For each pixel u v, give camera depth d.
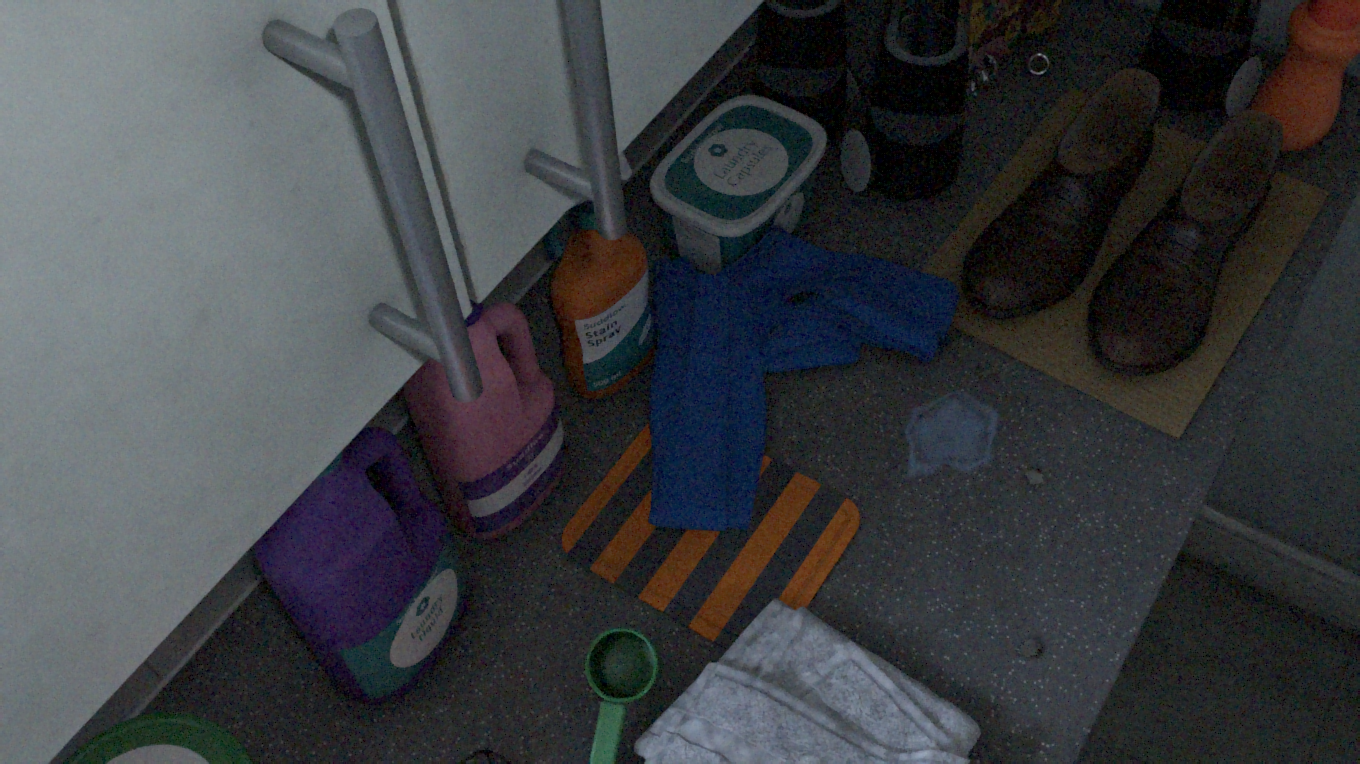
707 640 1.012
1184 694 1.907
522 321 0.967
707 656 1.004
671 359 1.154
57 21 0.316
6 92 0.313
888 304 1.177
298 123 0.403
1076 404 1.123
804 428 1.123
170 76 0.353
